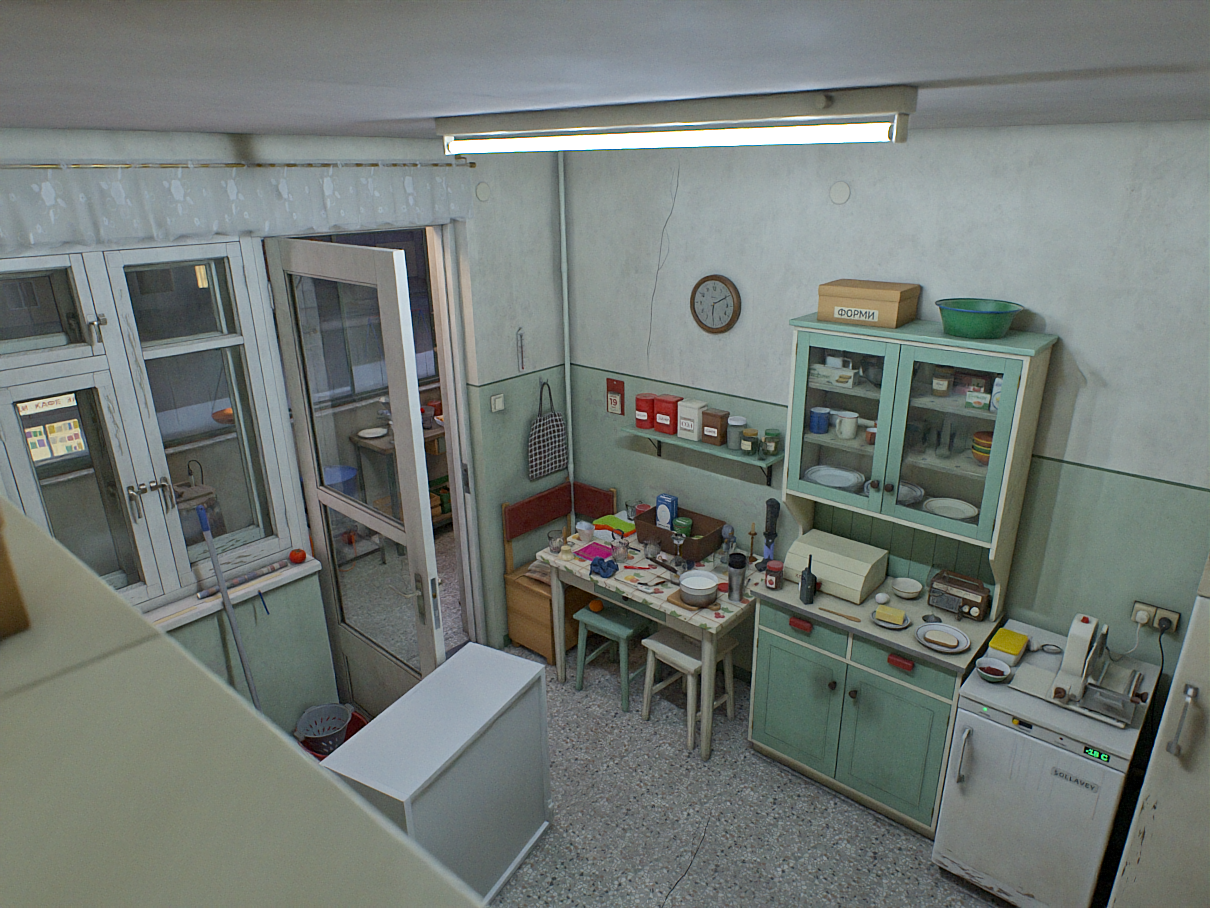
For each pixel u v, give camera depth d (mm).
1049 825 2571
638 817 3226
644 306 3827
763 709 3432
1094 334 2630
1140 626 2739
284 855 406
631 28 756
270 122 2144
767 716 3428
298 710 3445
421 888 387
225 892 385
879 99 1316
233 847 411
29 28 725
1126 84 1301
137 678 549
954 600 3036
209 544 2946
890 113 1322
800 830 3157
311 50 876
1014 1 642
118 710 517
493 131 1909
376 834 419
